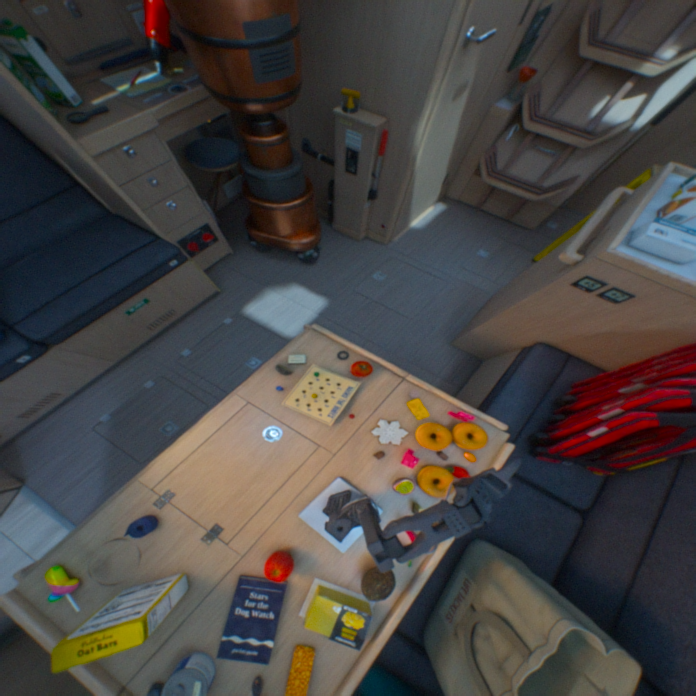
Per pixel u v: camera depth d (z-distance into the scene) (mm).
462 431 634
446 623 670
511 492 856
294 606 533
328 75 1073
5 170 949
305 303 1613
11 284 1078
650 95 1278
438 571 769
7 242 1080
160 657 499
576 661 544
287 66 783
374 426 669
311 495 607
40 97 846
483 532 806
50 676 712
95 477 1228
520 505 839
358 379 714
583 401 836
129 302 1202
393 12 825
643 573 663
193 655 495
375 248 1792
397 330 1565
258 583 535
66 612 518
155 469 616
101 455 1263
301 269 1707
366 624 497
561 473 878
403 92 994
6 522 1152
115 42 1002
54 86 862
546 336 1050
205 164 1323
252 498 601
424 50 864
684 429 683
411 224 1875
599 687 497
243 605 522
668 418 620
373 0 824
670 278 637
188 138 1413
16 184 990
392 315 1602
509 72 1298
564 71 1346
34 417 1268
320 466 631
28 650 734
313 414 652
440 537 368
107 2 927
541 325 1009
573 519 835
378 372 723
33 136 911
